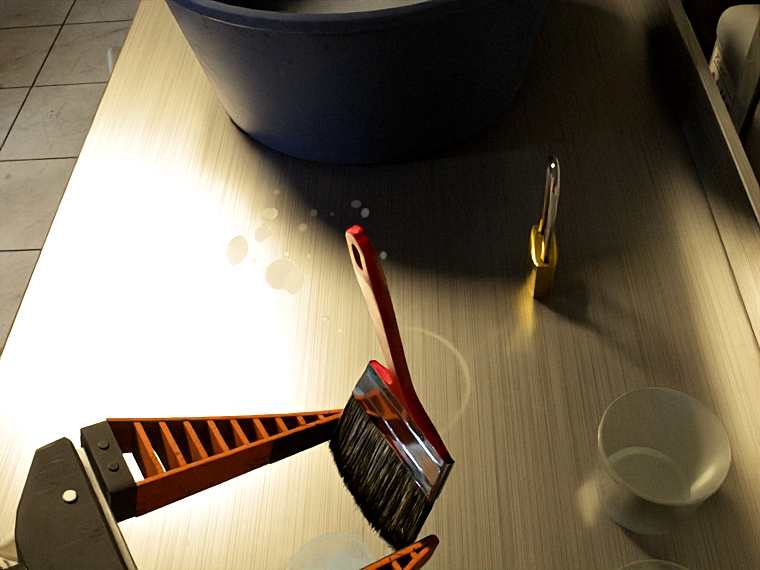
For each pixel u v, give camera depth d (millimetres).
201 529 478
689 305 559
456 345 551
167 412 533
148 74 787
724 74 985
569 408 513
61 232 651
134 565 322
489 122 692
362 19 522
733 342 536
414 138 650
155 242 636
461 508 475
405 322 567
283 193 662
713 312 553
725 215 584
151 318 586
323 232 630
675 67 690
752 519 457
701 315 553
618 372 528
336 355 553
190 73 783
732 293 563
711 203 613
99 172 696
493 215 629
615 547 453
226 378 547
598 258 593
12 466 514
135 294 602
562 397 519
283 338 566
